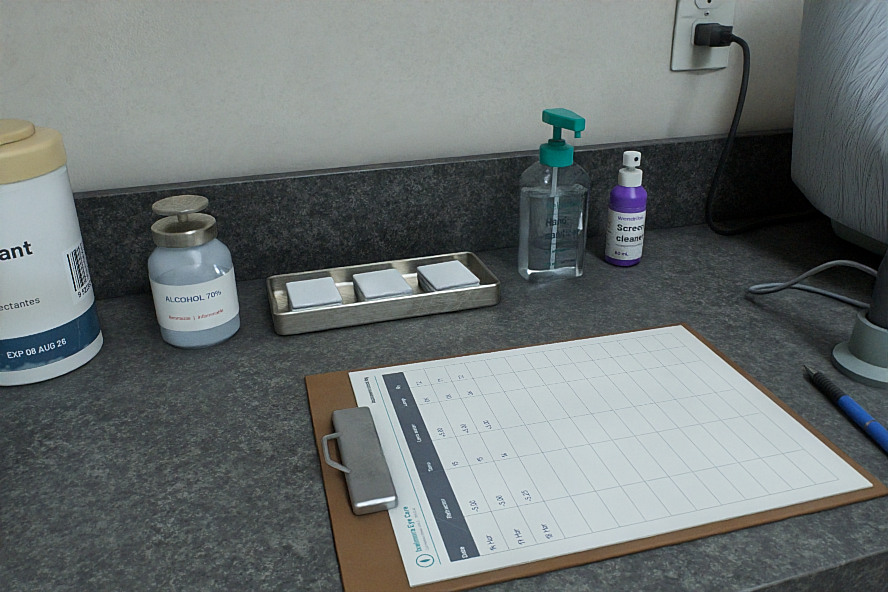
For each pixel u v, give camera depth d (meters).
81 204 0.658
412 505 0.425
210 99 0.674
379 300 0.635
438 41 0.711
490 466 0.457
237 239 0.712
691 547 0.397
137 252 0.689
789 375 0.555
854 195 0.661
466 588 0.372
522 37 0.733
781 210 0.886
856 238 0.765
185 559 0.395
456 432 0.490
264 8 0.656
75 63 0.630
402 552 0.392
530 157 0.765
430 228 0.765
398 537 0.402
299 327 0.623
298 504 0.434
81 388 0.553
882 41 0.626
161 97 0.661
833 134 0.664
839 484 0.434
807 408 0.515
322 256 0.743
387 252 0.762
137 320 0.656
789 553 0.391
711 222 0.782
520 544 0.396
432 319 0.649
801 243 0.801
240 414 0.520
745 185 0.856
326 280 0.679
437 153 0.756
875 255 0.768
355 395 0.532
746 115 0.843
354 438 0.472
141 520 0.422
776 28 0.809
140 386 0.555
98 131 0.657
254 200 0.701
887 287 0.526
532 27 0.732
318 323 0.626
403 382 0.547
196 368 0.578
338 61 0.692
